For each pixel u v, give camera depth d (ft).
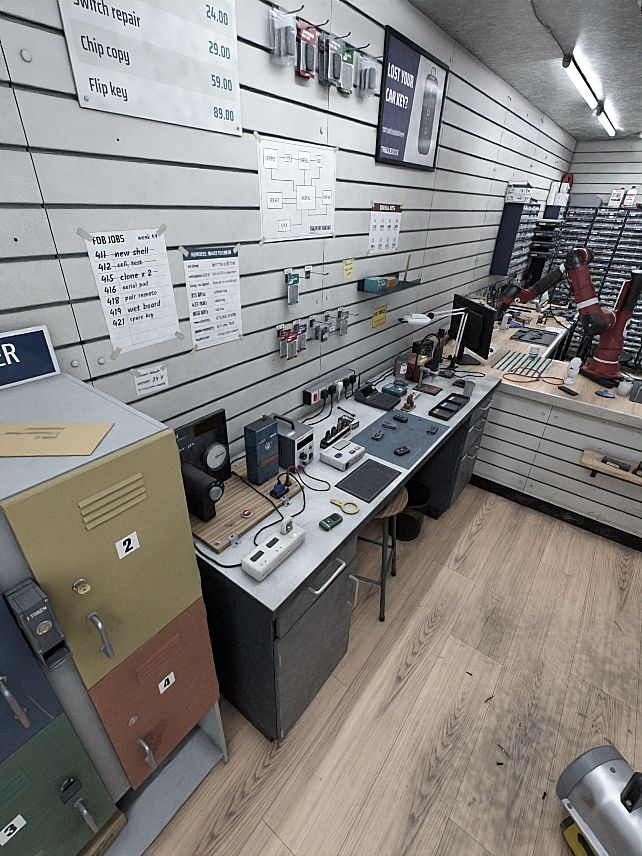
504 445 8.681
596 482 7.849
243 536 4.012
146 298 3.620
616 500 7.756
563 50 6.543
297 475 4.926
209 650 3.553
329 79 4.313
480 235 10.029
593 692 5.542
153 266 3.577
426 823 4.311
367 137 5.363
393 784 4.590
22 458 2.153
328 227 5.307
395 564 6.997
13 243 2.744
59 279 3.030
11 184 2.638
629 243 14.894
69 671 2.488
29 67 2.530
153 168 3.316
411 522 8.344
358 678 5.595
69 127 2.787
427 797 4.500
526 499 8.869
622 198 14.751
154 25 2.984
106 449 2.256
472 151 8.107
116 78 2.900
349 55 4.572
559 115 11.110
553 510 8.598
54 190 2.832
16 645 2.096
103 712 2.755
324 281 5.608
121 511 2.339
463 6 5.224
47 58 2.583
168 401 4.165
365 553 7.584
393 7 4.971
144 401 3.940
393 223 6.570
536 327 11.926
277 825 4.256
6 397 2.769
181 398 4.285
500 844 4.189
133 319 3.585
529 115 10.102
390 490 4.733
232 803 4.398
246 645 4.101
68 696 2.543
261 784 4.549
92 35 2.715
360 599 6.705
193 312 4.061
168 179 3.442
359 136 5.228
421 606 6.629
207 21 3.272
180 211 3.618
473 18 5.548
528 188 10.355
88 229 3.078
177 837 4.151
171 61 3.153
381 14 4.845
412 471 5.127
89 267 3.168
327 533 4.088
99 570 2.360
